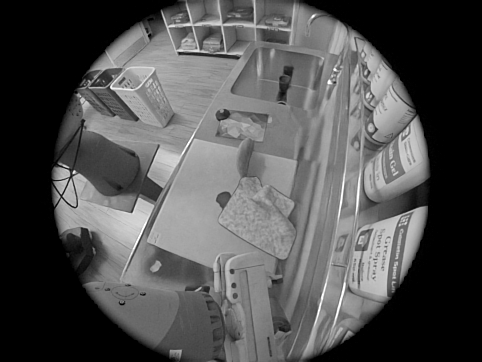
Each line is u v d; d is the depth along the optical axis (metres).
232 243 0.536
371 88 0.281
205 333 0.174
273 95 1.102
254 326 0.232
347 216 0.236
